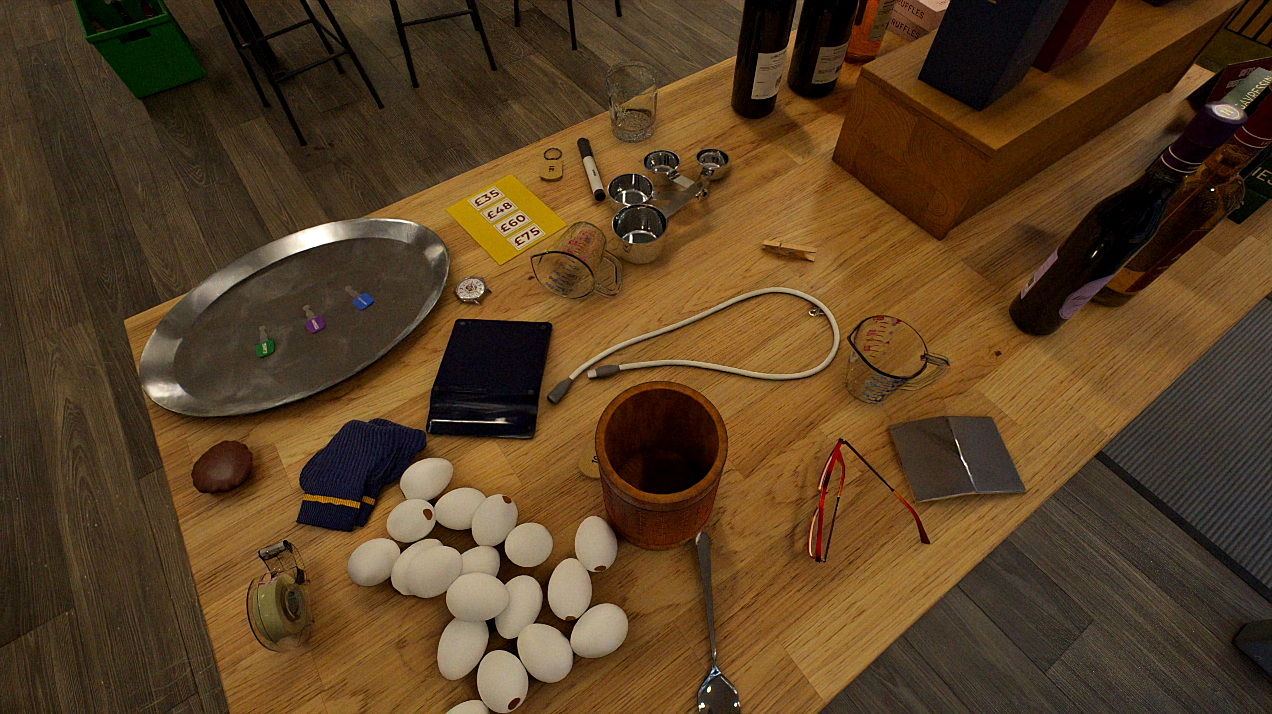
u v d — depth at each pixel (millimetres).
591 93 2475
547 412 701
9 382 1729
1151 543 1451
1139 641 1333
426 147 2293
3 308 1879
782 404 704
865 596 587
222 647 566
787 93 1040
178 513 638
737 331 763
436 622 577
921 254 832
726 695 540
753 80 941
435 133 2339
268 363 737
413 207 892
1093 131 931
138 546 1467
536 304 789
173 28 2382
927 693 1281
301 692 545
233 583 598
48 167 2247
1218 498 1503
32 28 2790
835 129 985
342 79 2544
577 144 954
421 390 719
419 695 543
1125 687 1284
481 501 608
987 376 723
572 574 562
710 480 497
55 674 1315
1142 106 1012
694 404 547
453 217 878
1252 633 1296
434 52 2652
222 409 694
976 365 732
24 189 2181
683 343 753
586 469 655
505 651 541
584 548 575
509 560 608
